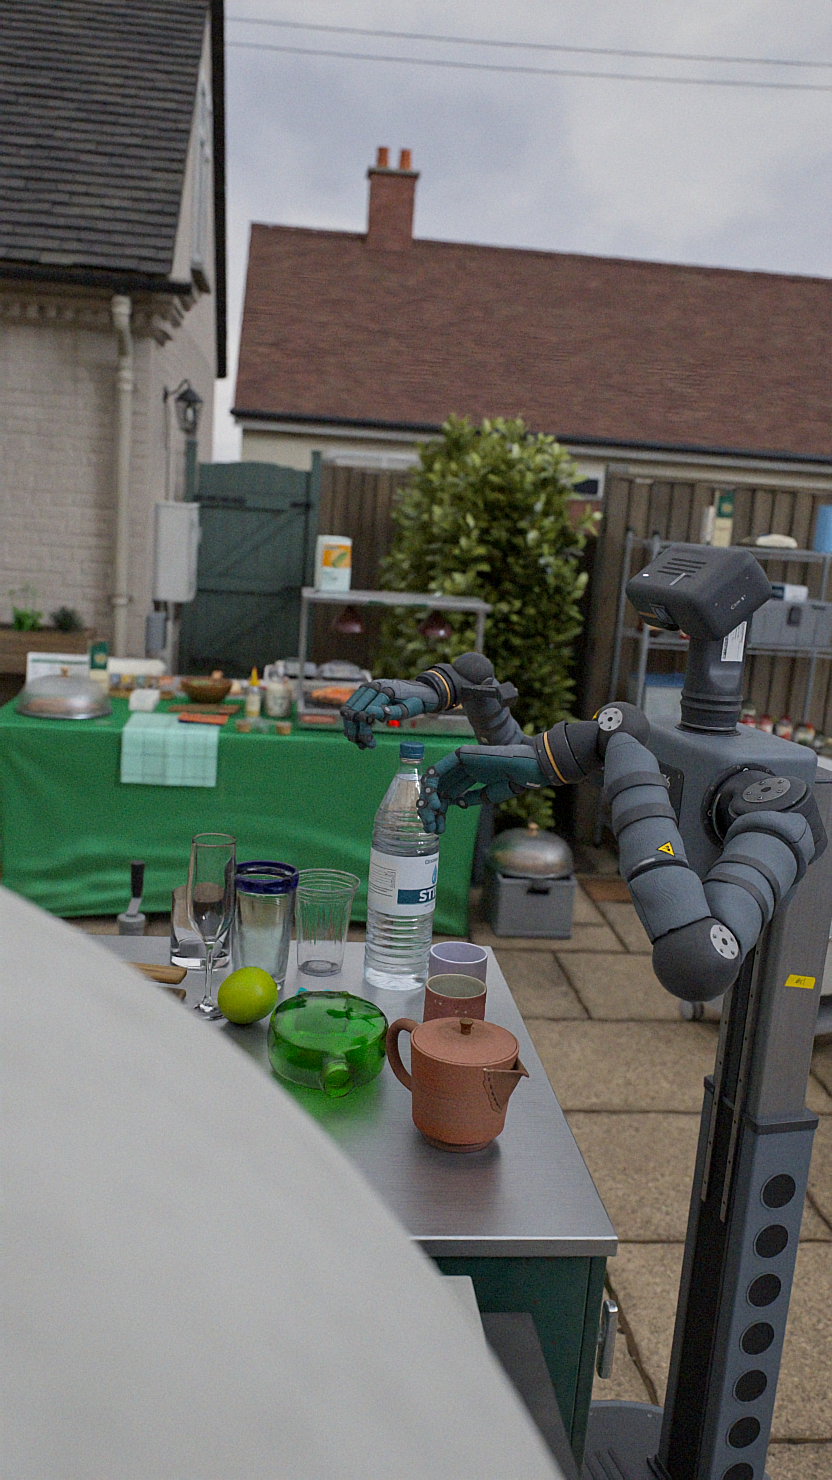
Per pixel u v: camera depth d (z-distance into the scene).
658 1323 2.506
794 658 5.951
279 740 4.396
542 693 5.681
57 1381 0.236
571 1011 4.024
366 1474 0.277
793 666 5.958
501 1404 0.389
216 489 8.515
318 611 8.747
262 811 4.455
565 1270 1.092
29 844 4.400
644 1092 3.498
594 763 1.282
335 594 4.579
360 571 8.717
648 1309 2.548
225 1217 0.325
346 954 1.689
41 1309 0.249
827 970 3.717
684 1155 3.169
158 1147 0.334
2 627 6.745
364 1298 0.348
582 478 5.689
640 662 5.370
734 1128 1.633
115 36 7.467
